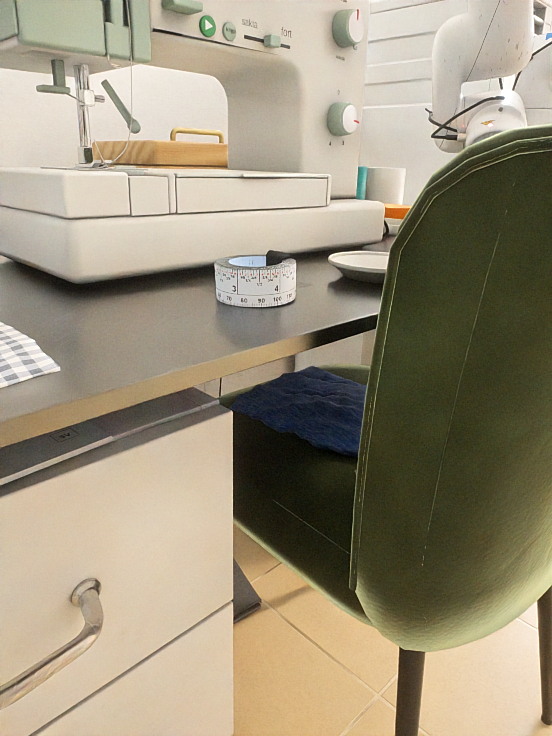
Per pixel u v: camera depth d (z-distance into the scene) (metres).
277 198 0.514
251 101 0.618
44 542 0.318
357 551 0.410
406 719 0.515
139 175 0.451
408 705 0.512
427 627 0.433
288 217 0.532
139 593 0.386
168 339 0.300
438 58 0.691
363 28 0.568
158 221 0.430
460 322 0.311
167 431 0.369
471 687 0.879
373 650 0.945
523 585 0.454
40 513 0.311
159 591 0.401
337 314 0.361
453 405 0.333
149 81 1.229
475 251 0.293
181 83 1.287
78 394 0.227
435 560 0.395
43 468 0.320
